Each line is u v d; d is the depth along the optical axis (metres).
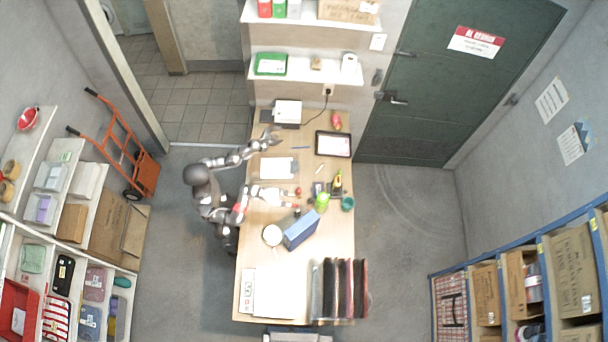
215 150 2.933
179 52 3.069
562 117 1.422
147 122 2.391
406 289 2.396
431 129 2.361
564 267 1.010
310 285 1.642
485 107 2.033
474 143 2.487
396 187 2.838
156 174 2.722
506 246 1.446
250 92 2.058
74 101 1.735
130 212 2.540
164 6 2.481
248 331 2.196
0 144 1.079
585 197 1.218
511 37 1.412
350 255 1.731
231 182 2.784
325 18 1.287
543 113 1.608
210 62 3.288
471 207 2.563
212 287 2.342
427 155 2.738
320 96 2.089
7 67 1.044
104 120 2.169
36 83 1.314
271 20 1.288
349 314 1.206
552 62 1.461
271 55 1.730
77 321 1.392
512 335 1.271
